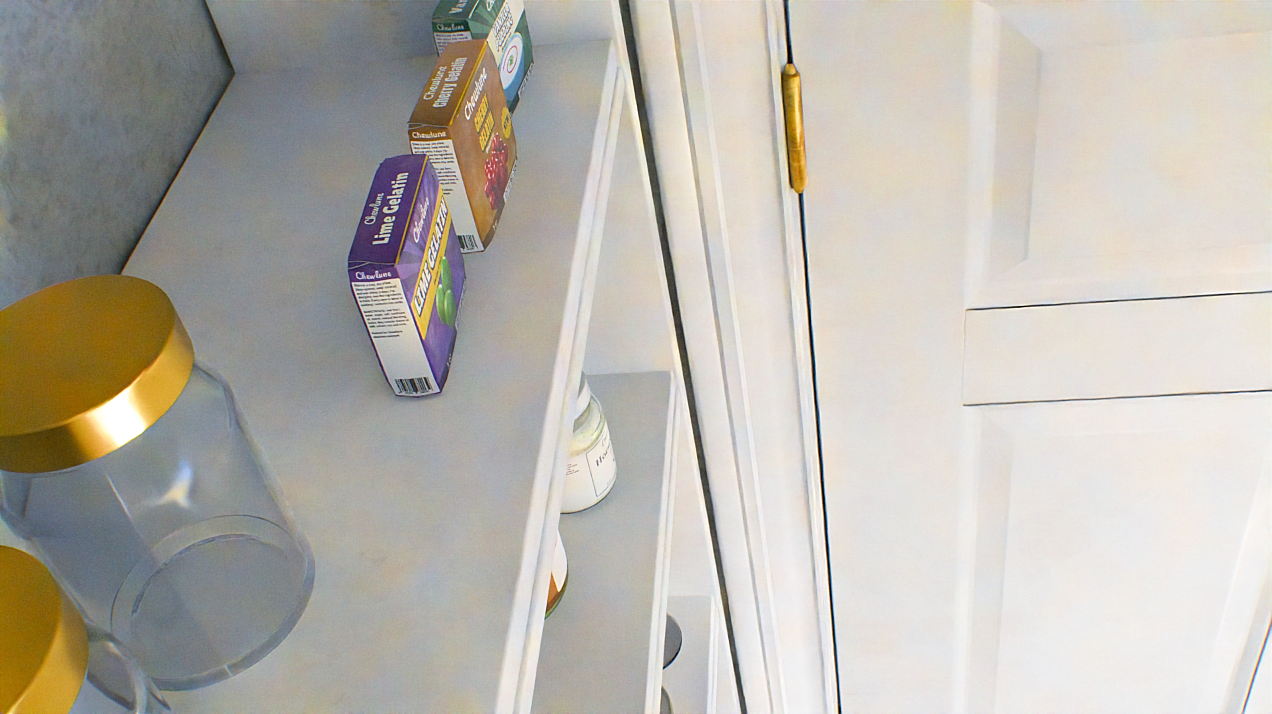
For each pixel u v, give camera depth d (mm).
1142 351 980
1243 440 1040
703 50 812
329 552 485
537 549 492
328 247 631
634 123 784
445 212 563
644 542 812
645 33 801
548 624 776
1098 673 1276
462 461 510
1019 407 1042
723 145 861
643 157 812
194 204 678
